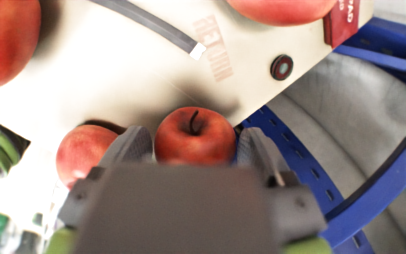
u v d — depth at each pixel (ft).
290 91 2.618
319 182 0.639
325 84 1.428
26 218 6.082
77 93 0.302
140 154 0.291
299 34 0.345
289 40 0.358
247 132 0.296
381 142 0.826
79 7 0.168
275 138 0.942
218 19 0.284
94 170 0.182
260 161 0.224
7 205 4.215
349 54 0.457
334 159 1.833
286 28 0.326
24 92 0.219
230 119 0.549
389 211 0.823
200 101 0.451
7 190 3.437
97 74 0.293
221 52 0.351
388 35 0.237
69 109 0.321
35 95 0.243
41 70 0.214
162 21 0.246
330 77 1.250
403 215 0.572
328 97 1.525
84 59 0.254
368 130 0.994
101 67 0.285
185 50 0.310
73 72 0.262
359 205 0.234
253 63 0.398
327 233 0.264
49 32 0.169
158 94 0.392
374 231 0.888
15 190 3.669
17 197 4.056
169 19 0.259
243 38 0.333
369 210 0.204
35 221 5.114
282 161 0.209
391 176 0.186
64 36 0.195
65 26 0.181
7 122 0.231
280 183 0.173
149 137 0.351
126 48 0.277
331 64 1.098
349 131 1.400
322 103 1.761
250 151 0.269
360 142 1.231
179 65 0.349
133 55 0.295
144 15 0.223
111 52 0.270
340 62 0.948
